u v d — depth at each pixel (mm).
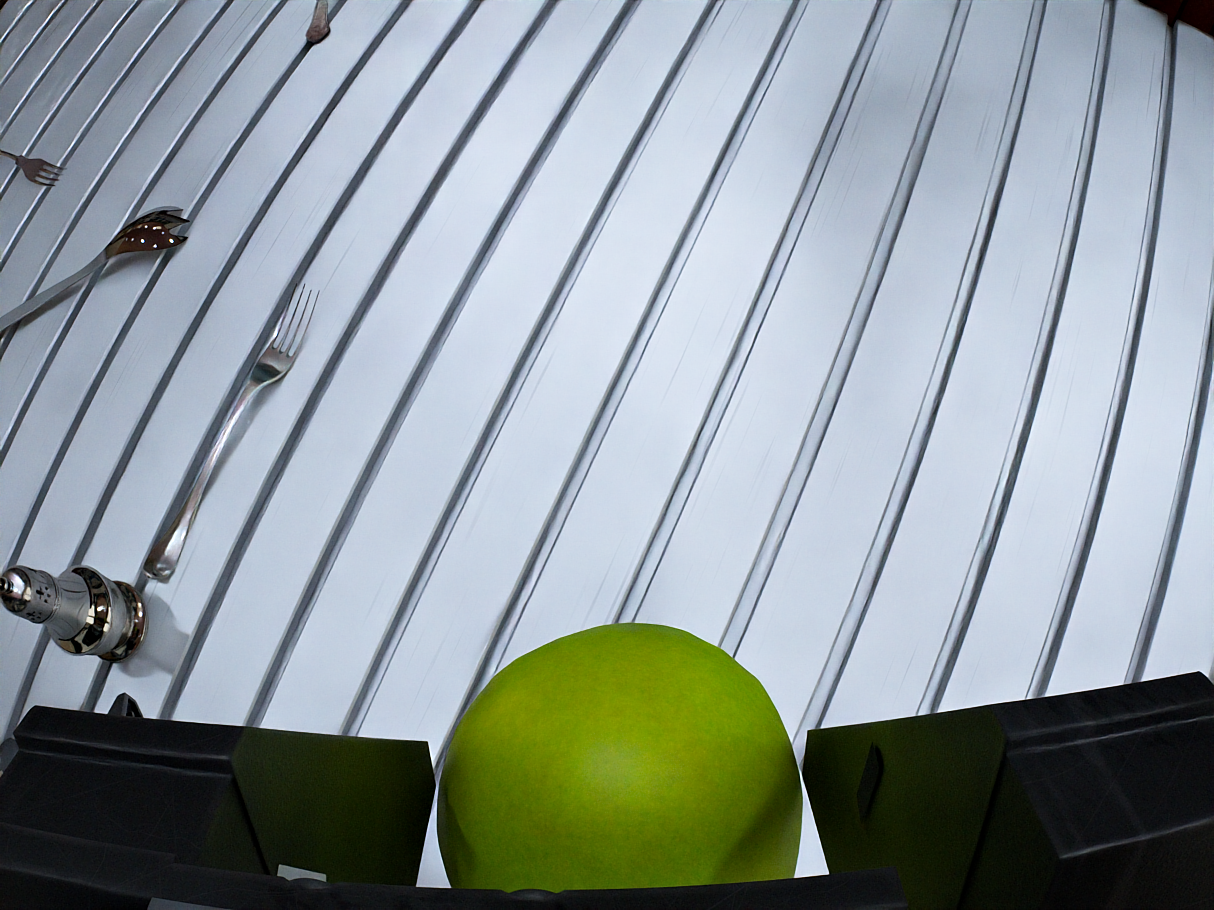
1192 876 67
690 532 519
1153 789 69
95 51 699
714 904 59
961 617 502
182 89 665
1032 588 491
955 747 89
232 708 507
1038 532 500
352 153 622
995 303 546
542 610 512
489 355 563
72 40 710
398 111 636
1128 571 487
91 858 59
